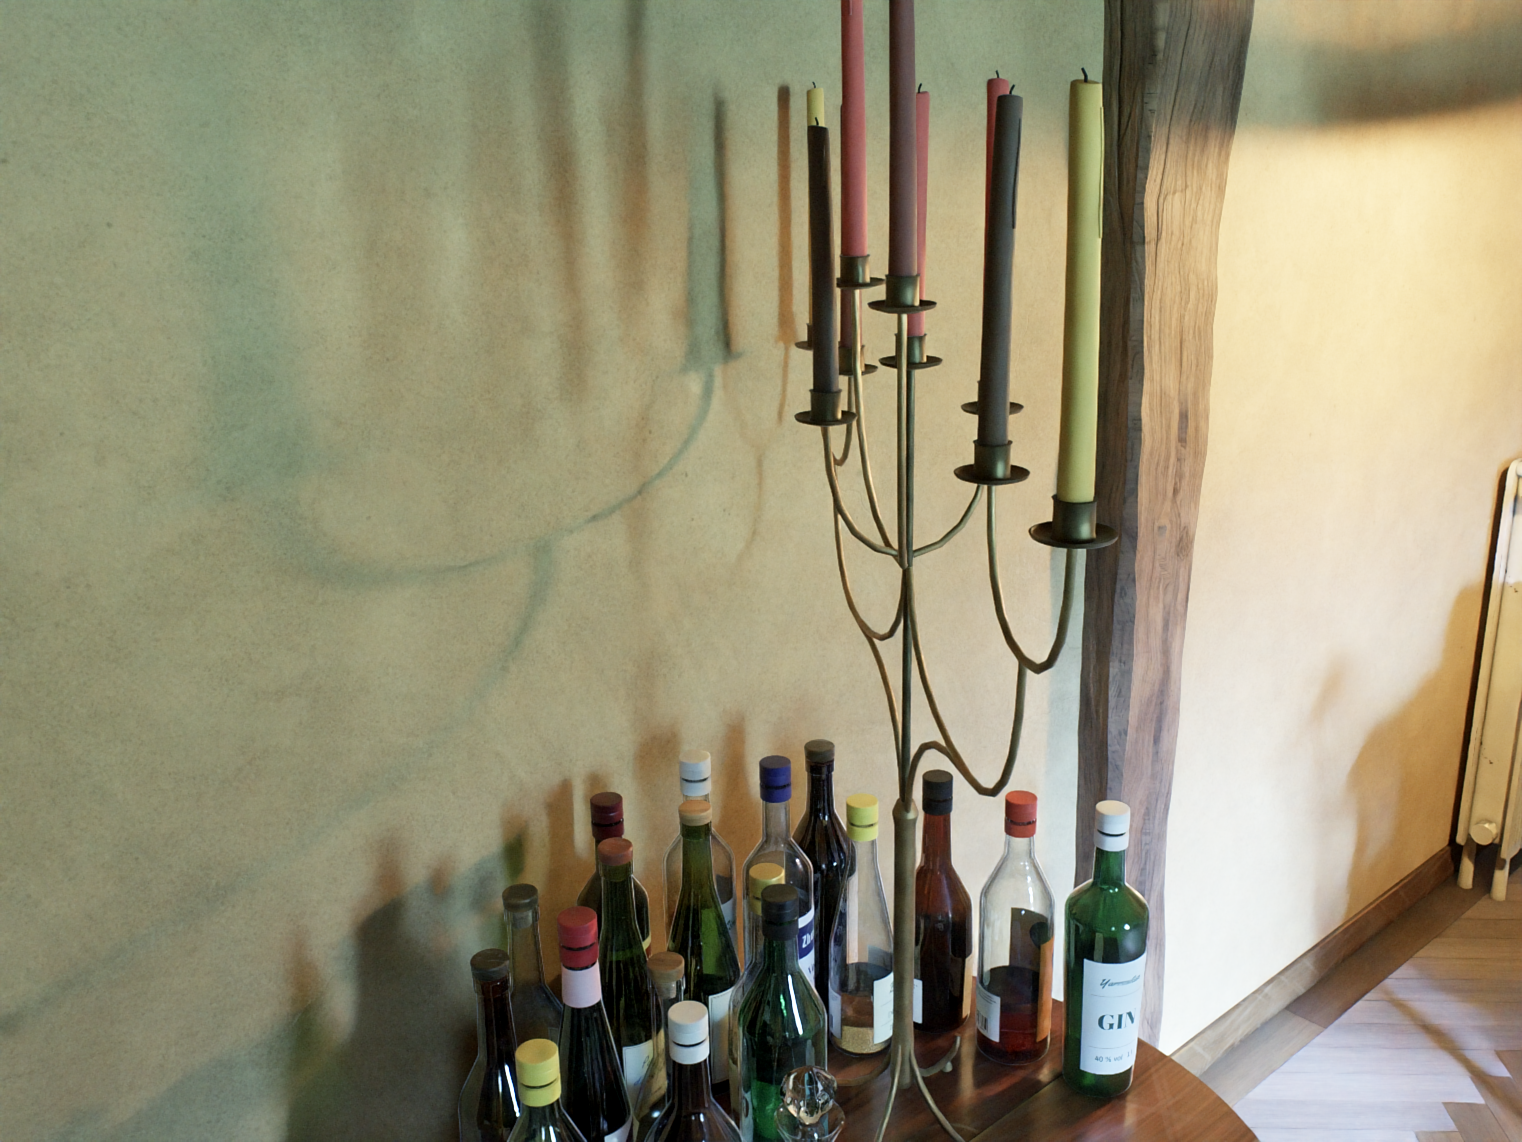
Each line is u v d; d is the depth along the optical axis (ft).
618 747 5.199
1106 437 6.662
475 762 4.795
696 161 4.870
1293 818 9.060
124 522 3.863
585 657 5.010
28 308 3.594
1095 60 6.161
